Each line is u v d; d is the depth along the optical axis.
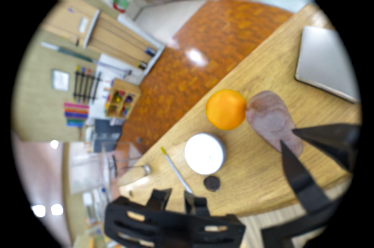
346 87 0.057
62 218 2.111
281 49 0.140
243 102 0.146
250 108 0.121
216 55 1.025
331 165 0.076
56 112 1.292
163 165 0.328
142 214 0.063
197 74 1.171
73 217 2.804
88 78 1.295
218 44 1.012
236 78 0.206
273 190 0.136
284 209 0.105
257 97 0.111
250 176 0.170
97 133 1.974
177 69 1.400
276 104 0.093
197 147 0.208
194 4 1.347
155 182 0.352
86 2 0.515
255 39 0.744
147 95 1.848
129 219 0.060
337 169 0.067
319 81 0.089
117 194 3.072
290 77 0.134
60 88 1.080
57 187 2.681
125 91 1.697
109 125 2.365
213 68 1.042
